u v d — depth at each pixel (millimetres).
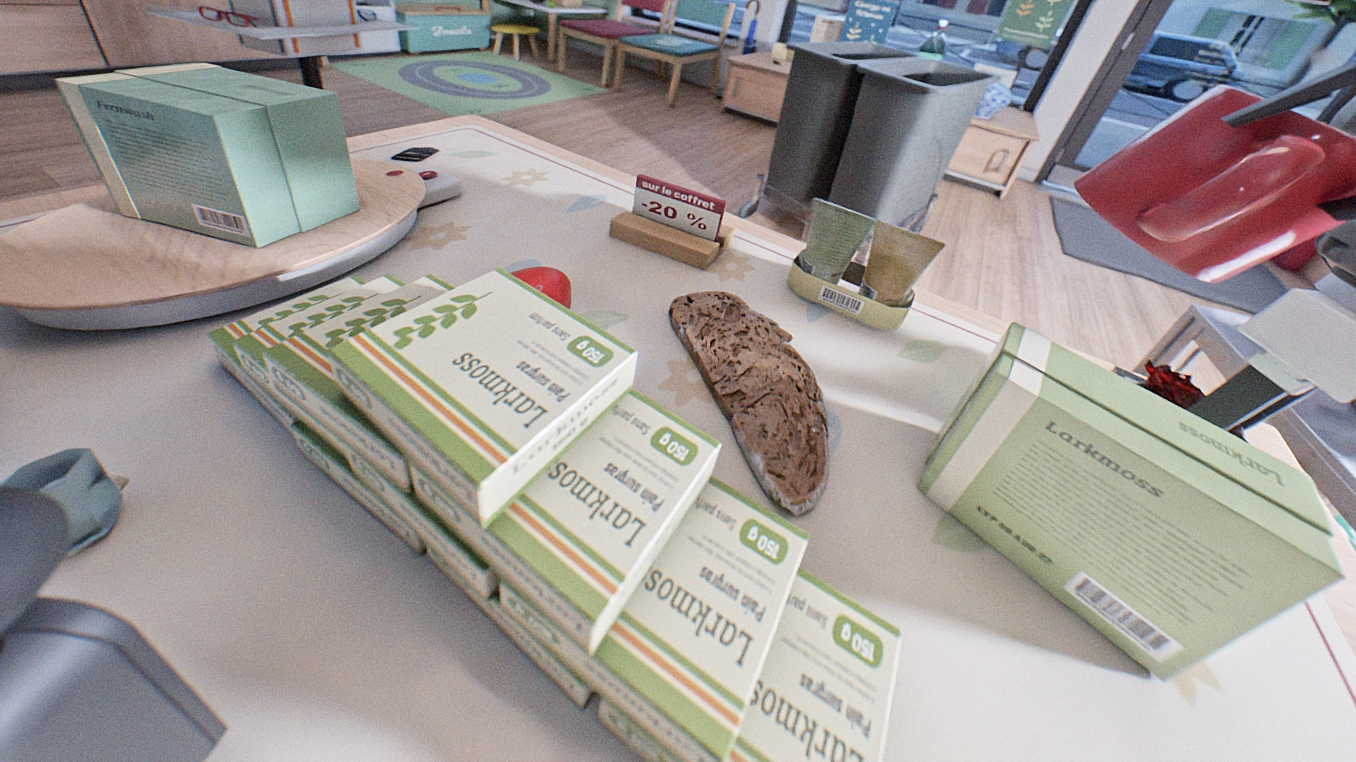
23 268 257
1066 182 2362
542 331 191
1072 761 172
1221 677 202
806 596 184
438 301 196
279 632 169
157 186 289
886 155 1200
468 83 2388
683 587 161
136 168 285
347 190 339
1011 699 185
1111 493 193
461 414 153
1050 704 185
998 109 2064
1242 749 182
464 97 2195
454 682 165
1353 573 254
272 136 285
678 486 167
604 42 2608
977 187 2186
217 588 177
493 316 194
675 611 155
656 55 2495
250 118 272
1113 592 201
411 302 225
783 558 174
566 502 157
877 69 1273
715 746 129
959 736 173
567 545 146
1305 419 488
